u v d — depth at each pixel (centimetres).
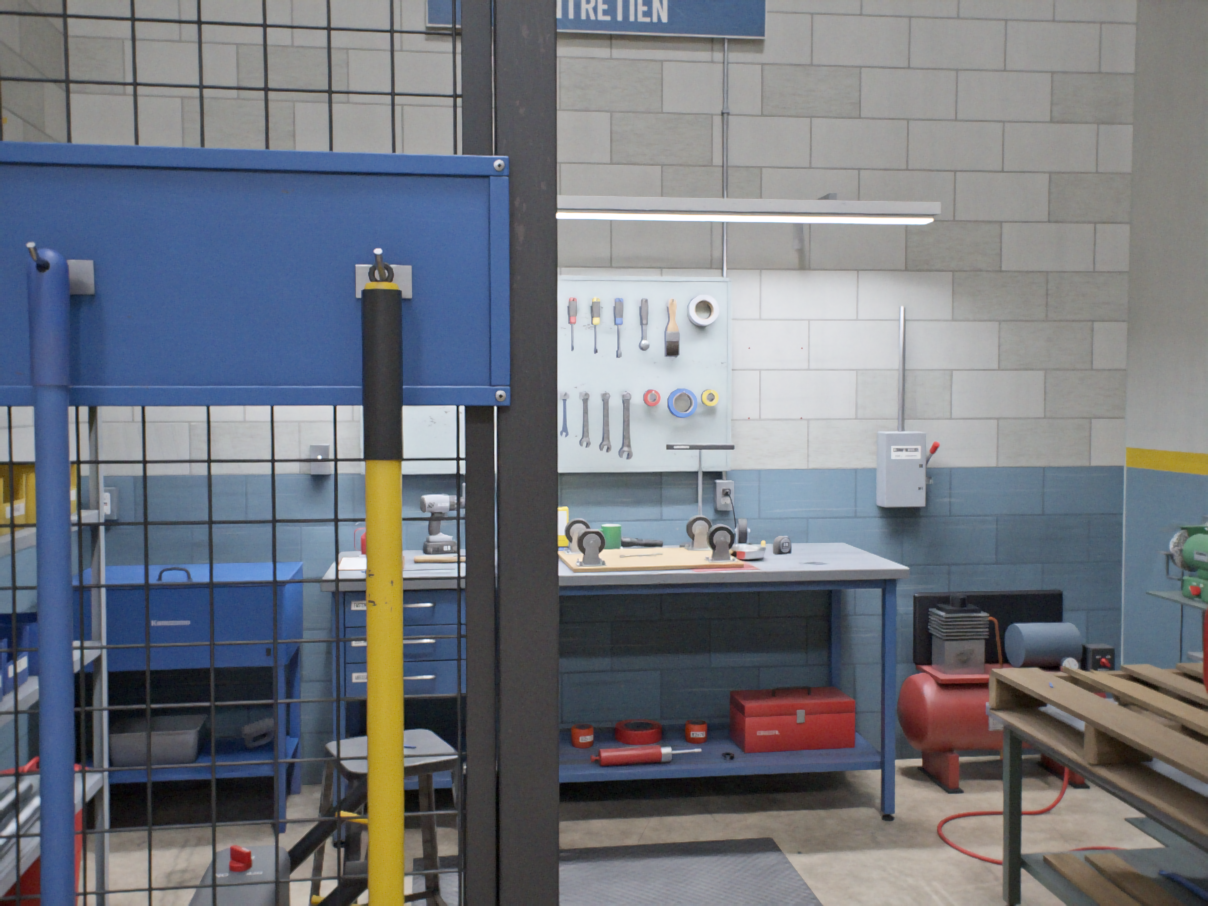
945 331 478.6
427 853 306.3
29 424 390.3
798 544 471.0
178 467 443.0
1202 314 440.3
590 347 455.6
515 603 97.0
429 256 94.1
